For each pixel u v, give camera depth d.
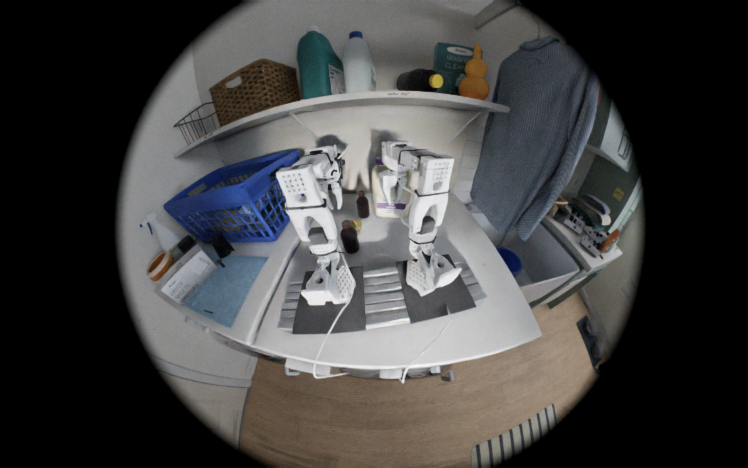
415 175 0.779
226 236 0.501
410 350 0.244
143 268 0.226
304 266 0.403
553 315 0.905
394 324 0.277
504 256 0.712
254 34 0.277
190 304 0.262
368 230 0.520
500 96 0.416
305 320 0.249
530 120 0.324
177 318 0.345
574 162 0.216
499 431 0.372
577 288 0.713
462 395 0.645
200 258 0.318
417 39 0.371
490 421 0.453
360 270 0.340
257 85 0.297
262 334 0.252
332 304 0.277
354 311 0.266
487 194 0.621
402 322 0.275
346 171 0.770
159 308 0.264
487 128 0.549
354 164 0.745
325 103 0.349
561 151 0.245
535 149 0.344
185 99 0.314
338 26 0.330
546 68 0.187
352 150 0.696
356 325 0.246
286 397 0.632
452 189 0.834
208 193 0.297
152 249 0.284
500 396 0.570
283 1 0.195
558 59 0.131
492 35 0.299
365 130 0.634
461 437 0.419
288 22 0.281
